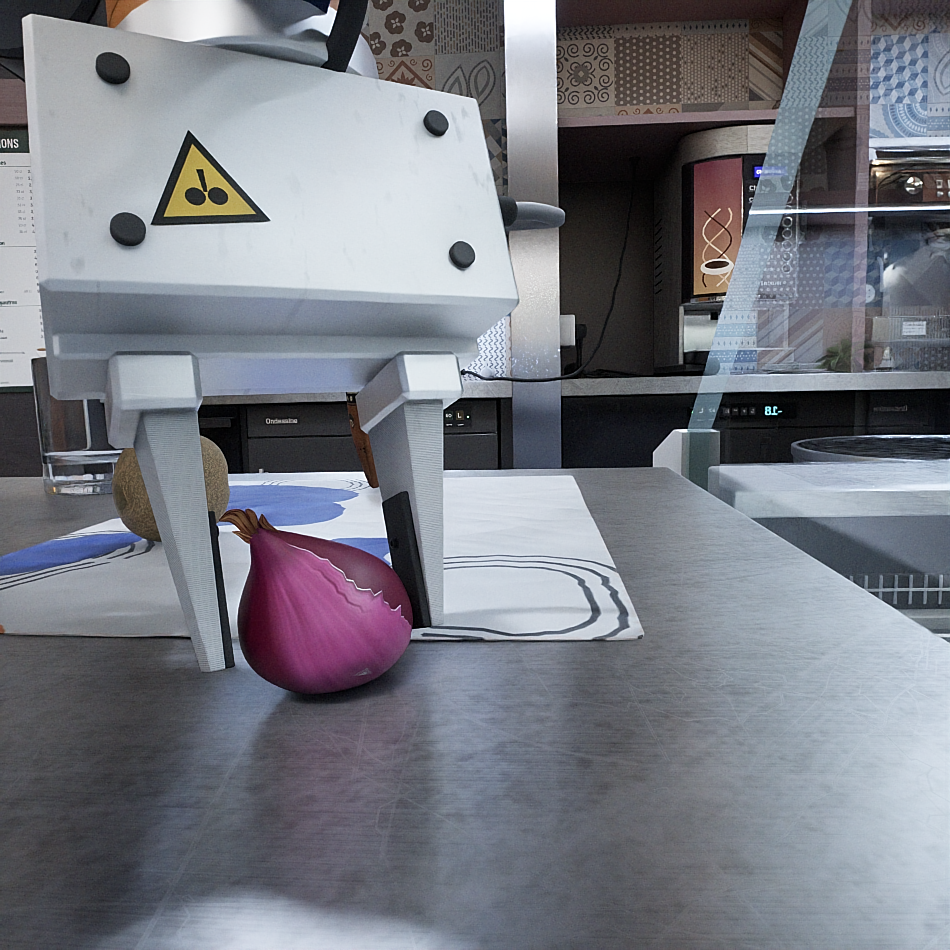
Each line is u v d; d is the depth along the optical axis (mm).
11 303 1638
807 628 187
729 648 175
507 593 224
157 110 136
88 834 106
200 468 144
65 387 151
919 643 174
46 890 94
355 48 165
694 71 2121
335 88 157
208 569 142
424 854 101
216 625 142
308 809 112
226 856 101
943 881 91
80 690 159
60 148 126
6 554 297
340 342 166
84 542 314
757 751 126
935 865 94
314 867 98
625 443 1720
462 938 85
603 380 1676
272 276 140
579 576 241
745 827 105
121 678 165
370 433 187
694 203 1753
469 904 91
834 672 159
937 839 100
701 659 169
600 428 1720
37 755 130
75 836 106
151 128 135
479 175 171
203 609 141
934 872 93
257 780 121
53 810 113
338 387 203
